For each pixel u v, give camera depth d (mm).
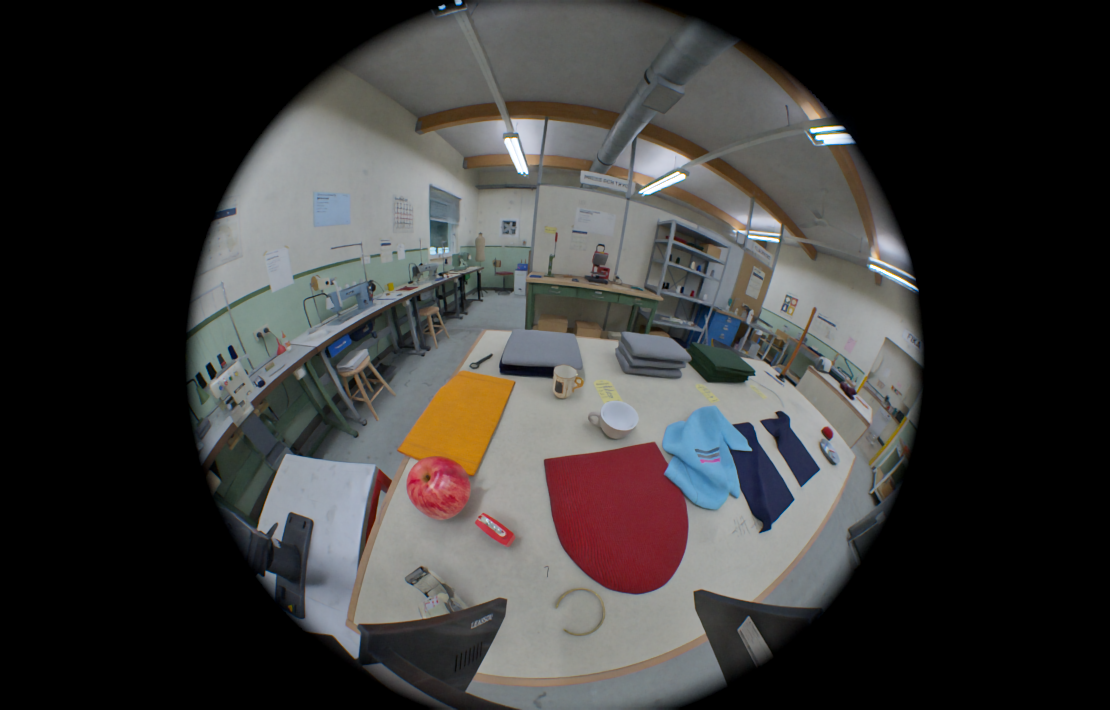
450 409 331
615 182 1678
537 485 243
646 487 236
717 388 494
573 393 428
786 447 267
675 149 1319
